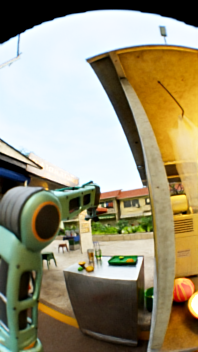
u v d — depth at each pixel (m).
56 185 1.870
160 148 0.859
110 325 0.592
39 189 0.133
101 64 0.189
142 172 1.414
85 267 0.841
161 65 0.167
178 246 0.570
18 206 0.105
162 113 0.474
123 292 0.600
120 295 0.603
